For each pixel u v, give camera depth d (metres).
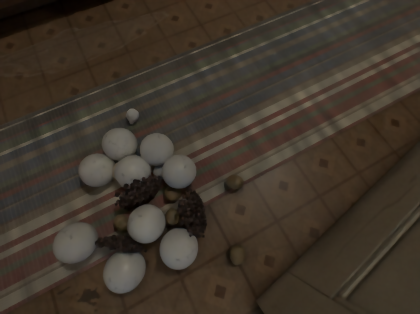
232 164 0.632
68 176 0.613
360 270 0.366
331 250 0.474
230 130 0.668
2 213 0.578
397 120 0.691
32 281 0.527
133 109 0.643
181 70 0.738
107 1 0.841
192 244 0.480
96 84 0.717
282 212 0.593
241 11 0.835
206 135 0.661
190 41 0.783
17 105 0.687
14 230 0.565
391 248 0.371
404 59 0.770
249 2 0.852
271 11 0.838
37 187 0.602
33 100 0.693
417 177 0.488
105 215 0.581
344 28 0.813
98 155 0.552
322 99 0.710
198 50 0.766
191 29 0.802
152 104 0.694
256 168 0.629
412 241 0.352
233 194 0.606
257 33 0.796
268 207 0.596
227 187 0.609
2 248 0.550
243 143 0.655
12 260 0.542
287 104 0.702
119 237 0.499
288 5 0.850
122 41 0.778
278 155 0.643
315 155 0.648
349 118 0.687
